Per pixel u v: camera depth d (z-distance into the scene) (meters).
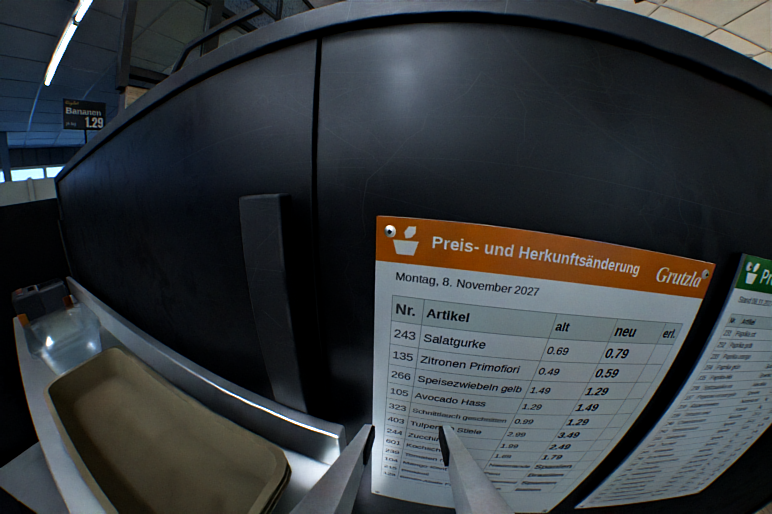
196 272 0.188
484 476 0.071
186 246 0.183
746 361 0.067
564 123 0.088
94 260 0.299
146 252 0.212
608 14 0.056
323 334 0.171
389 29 0.095
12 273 0.236
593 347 0.107
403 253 0.122
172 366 0.195
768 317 0.055
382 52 0.101
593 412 0.117
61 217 0.338
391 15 0.088
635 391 0.104
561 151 0.093
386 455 0.180
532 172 0.101
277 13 0.850
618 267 0.092
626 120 0.076
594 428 0.120
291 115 0.124
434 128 0.108
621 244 0.095
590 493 0.142
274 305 0.135
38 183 0.741
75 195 0.272
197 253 0.180
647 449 0.111
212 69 0.121
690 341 0.090
